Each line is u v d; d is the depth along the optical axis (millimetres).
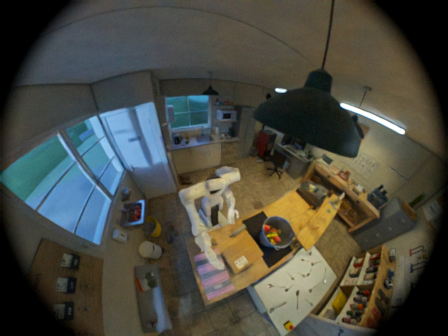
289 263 795
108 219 828
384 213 818
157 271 885
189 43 456
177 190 2389
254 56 647
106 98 821
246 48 520
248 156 3895
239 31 324
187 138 2795
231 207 1095
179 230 1731
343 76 419
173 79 1833
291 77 1030
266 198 2418
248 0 125
